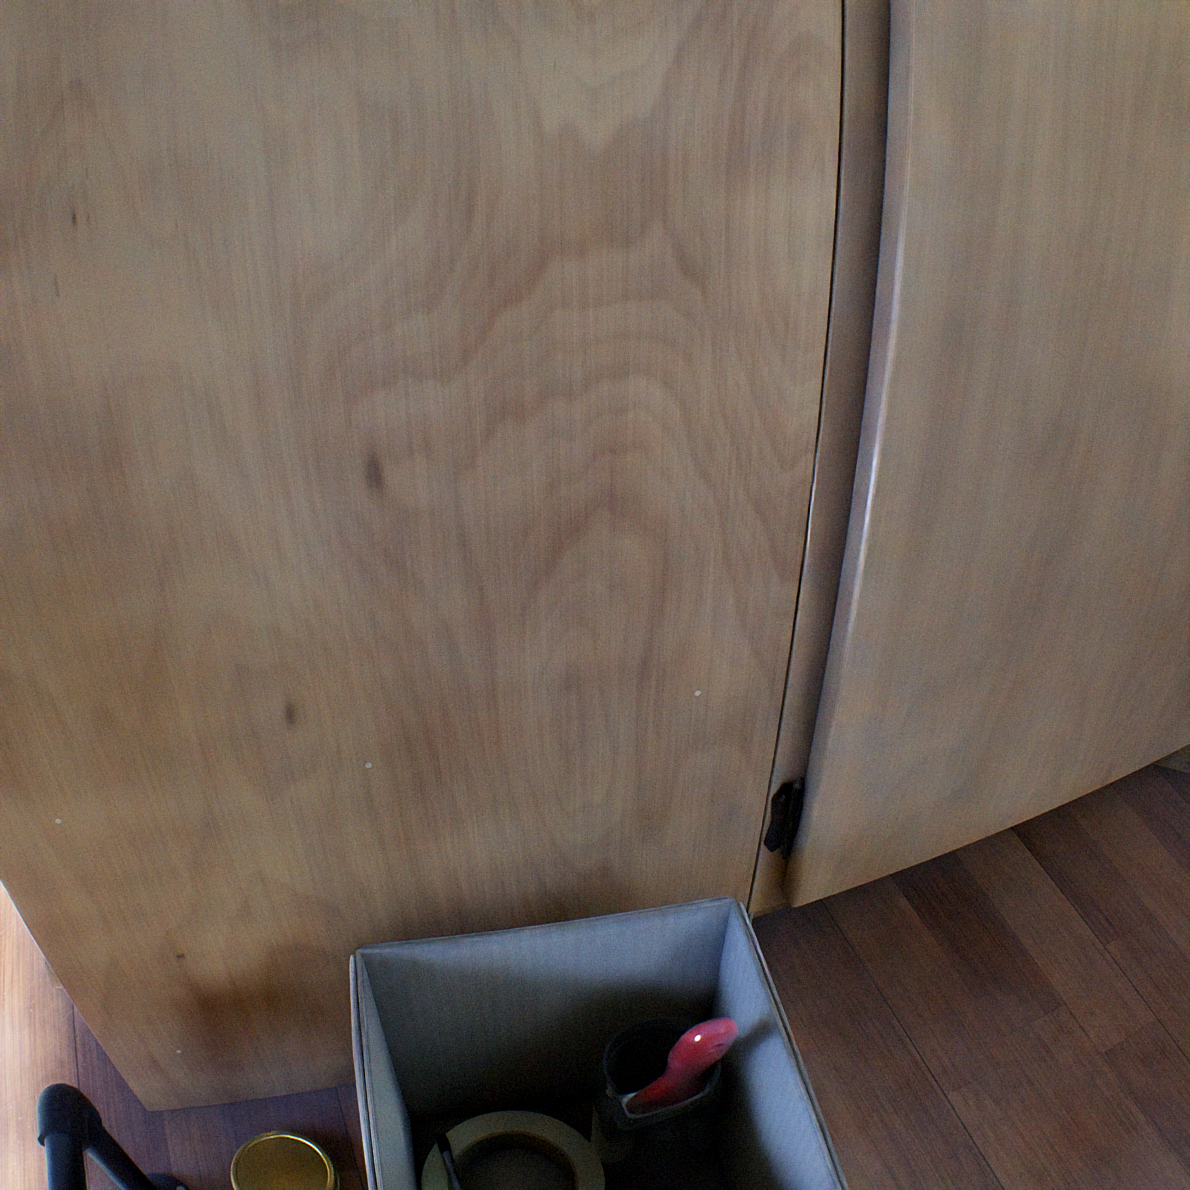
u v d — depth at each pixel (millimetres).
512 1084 605
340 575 436
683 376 436
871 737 573
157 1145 584
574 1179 561
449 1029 557
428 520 435
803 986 709
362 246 366
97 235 330
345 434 404
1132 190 430
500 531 449
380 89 336
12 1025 654
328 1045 611
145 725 444
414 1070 578
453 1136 583
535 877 576
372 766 496
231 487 400
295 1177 566
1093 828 814
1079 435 503
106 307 345
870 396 462
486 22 333
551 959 532
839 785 588
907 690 562
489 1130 588
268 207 347
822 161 400
